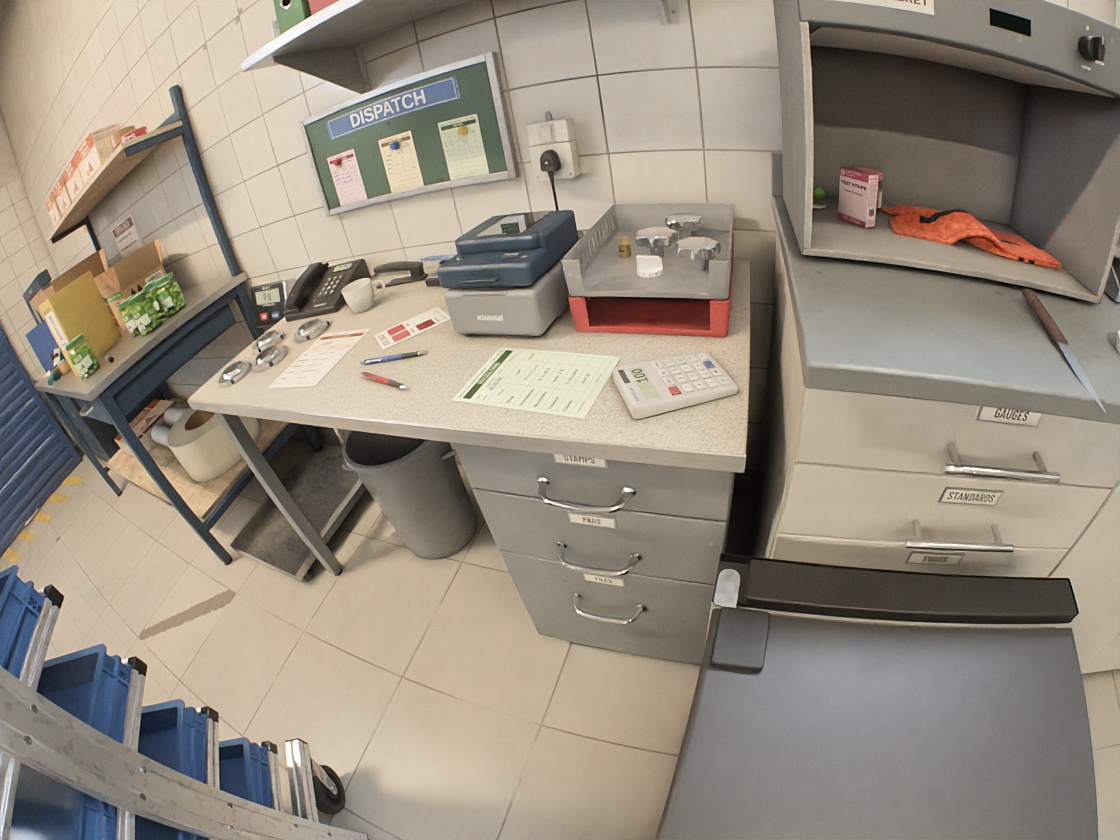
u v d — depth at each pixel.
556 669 1.090
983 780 0.274
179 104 0.976
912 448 0.449
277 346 0.975
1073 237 0.432
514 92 0.858
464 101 0.880
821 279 0.513
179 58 0.879
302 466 1.734
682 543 0.708
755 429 1.257
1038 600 0.386
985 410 0.385
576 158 0.911
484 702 1.036
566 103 0.851
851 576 0.493
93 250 1.680
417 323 0.929
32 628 0.290
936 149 0.612
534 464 0.688
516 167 0.968
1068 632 0.347
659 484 0.639
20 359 1.813
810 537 0.585
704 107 0.783
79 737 0.264
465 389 0.707
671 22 0.678
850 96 0.618
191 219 1.335
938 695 0.363
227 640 1.202
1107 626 0.503
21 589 0.294
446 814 0.813
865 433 0.459
